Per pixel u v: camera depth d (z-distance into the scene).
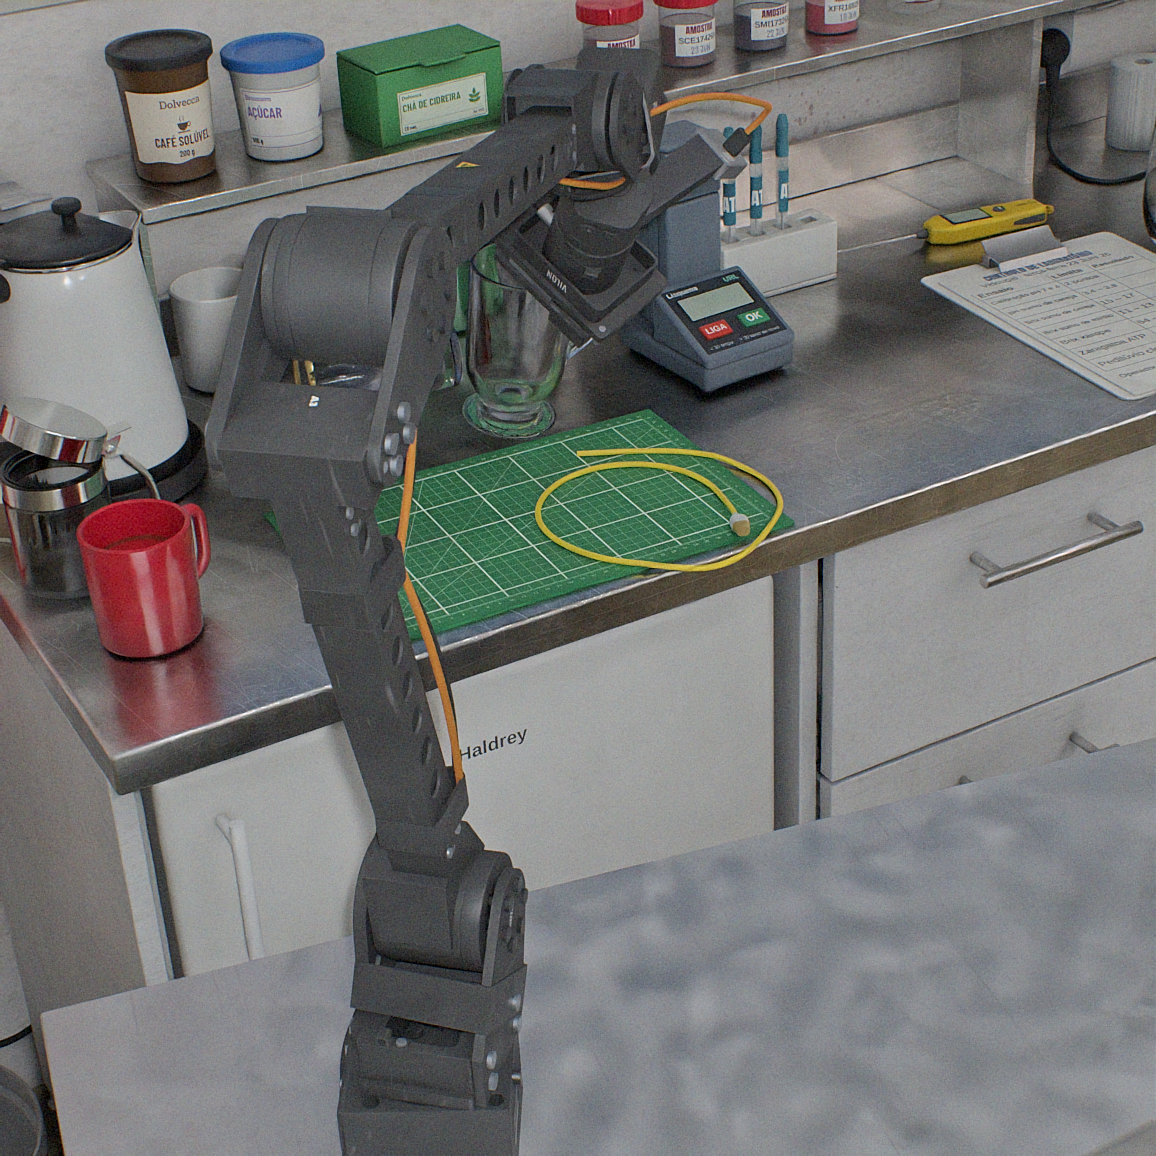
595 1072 1.330
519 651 1.632
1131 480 1.909
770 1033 1.352
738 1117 1.292
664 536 1.716
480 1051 1.196
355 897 1.213
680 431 1.879
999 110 2.346
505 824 1.752
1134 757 1.585
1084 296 2.073
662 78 1.442
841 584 1.788
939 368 1.963
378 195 2.115
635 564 1.674
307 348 0.995
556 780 1.759
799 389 1.940
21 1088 2.094
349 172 1.919
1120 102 2.400
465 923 1.200
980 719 1.947
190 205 1.858
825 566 1.789
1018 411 1.881
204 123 1.880
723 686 1.807
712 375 1.924
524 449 1.858
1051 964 1.396
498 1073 1.231
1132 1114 1.280
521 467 1.829
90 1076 1.349
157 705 1.546
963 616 1.877
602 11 2.029
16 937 2.186
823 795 1.904
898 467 1.803
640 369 1.992
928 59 2.377
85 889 1.744
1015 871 1.478
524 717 1.713
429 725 1.126
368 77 1.925
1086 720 2.021
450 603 1.643
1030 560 1.830
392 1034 1.213
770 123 2.309
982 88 2.361
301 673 1.573
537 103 1.311
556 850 1.793
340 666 1.059
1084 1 2.252
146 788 1.591
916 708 1.898
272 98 1.892
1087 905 1.444
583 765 1.767
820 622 1.885
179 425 1.820
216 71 1.980
